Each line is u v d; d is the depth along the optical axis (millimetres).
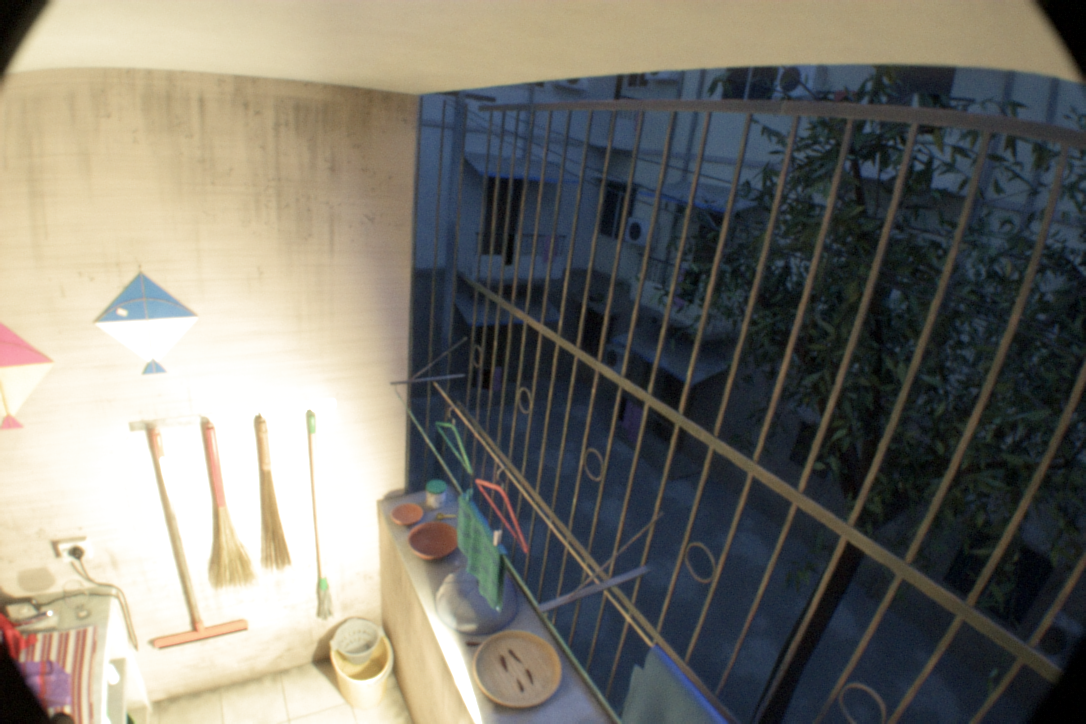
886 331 3936
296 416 2124
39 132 1353
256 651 2439
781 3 431
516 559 7866
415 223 2064
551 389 1733
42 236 1462
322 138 1796
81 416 1705
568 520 8869
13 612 1609
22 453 1630
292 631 2504
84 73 1363
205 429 1955
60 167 1423
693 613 7245
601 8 541
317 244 1922
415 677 2237
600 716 1593
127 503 1892
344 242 1969
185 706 2263
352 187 1909
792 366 4912
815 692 6126
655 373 1297
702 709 1013
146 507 1936
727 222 1070
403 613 2289
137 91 1462
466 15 640
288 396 2077
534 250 1755
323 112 1765
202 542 2107
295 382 2071
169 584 2093
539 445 11034
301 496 2266
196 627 2228
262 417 2016
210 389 1913
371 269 2058
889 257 2816
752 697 6024
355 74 1408
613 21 587
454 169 7210
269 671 2523
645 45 687
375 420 2312
